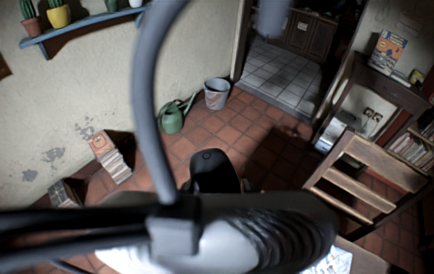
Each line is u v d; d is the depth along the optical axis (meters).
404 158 1.050
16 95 0.471
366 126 1.397
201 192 0.196
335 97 1.491
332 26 2.762
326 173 0.526
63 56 0.624
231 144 1.511
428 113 0.931
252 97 2.081
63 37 0.582
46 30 0.481
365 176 1.335
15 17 0.354
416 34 0.791
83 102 0.831
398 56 0.752
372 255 0.305
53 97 0.654
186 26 1.244
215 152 0.231
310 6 4.242
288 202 0.051
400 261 0.701
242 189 0.212
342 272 0.283
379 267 0.275
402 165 0.355
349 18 3.585
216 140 1.525
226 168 0.214
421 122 1.000
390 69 0.821
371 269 0.276
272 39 3.702
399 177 0.368
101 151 0.884
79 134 0.878
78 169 0.945
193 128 1.599
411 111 0.799
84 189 0.961
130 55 0.980
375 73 0.859
